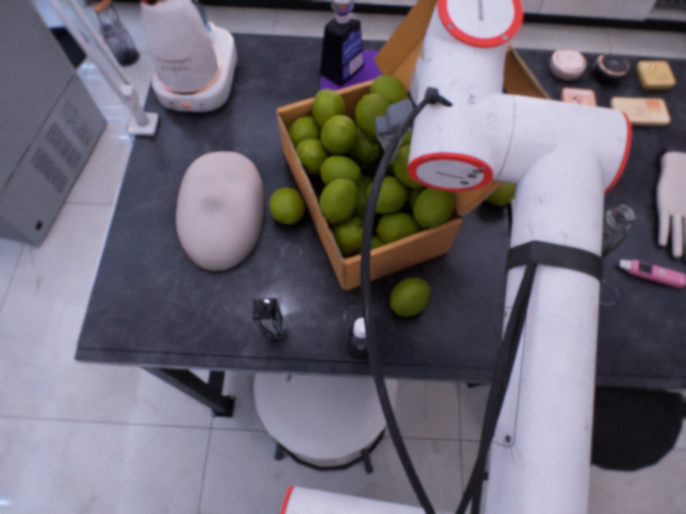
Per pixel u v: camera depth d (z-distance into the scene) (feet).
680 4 7.232
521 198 1.436
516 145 1.396
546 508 1.169
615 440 3.240
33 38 5.043
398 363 2.590
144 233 2.863
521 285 1.276
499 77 1.474
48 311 5.541
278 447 4.322
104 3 6.351
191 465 4.925
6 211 5.191
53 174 5.775
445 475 4.950
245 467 4.932
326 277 2.779
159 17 2.650
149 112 3.228
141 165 3.056
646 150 3.208
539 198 1.377
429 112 1.437
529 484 1.194
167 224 2.891
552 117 1.389
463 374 2.575
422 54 1.650
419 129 1.457
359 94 2.893
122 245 2.828
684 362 2.630
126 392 5.200
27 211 5.491
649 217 2.998
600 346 2.655
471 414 5.202
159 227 2.882
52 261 5.794
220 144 3.136
